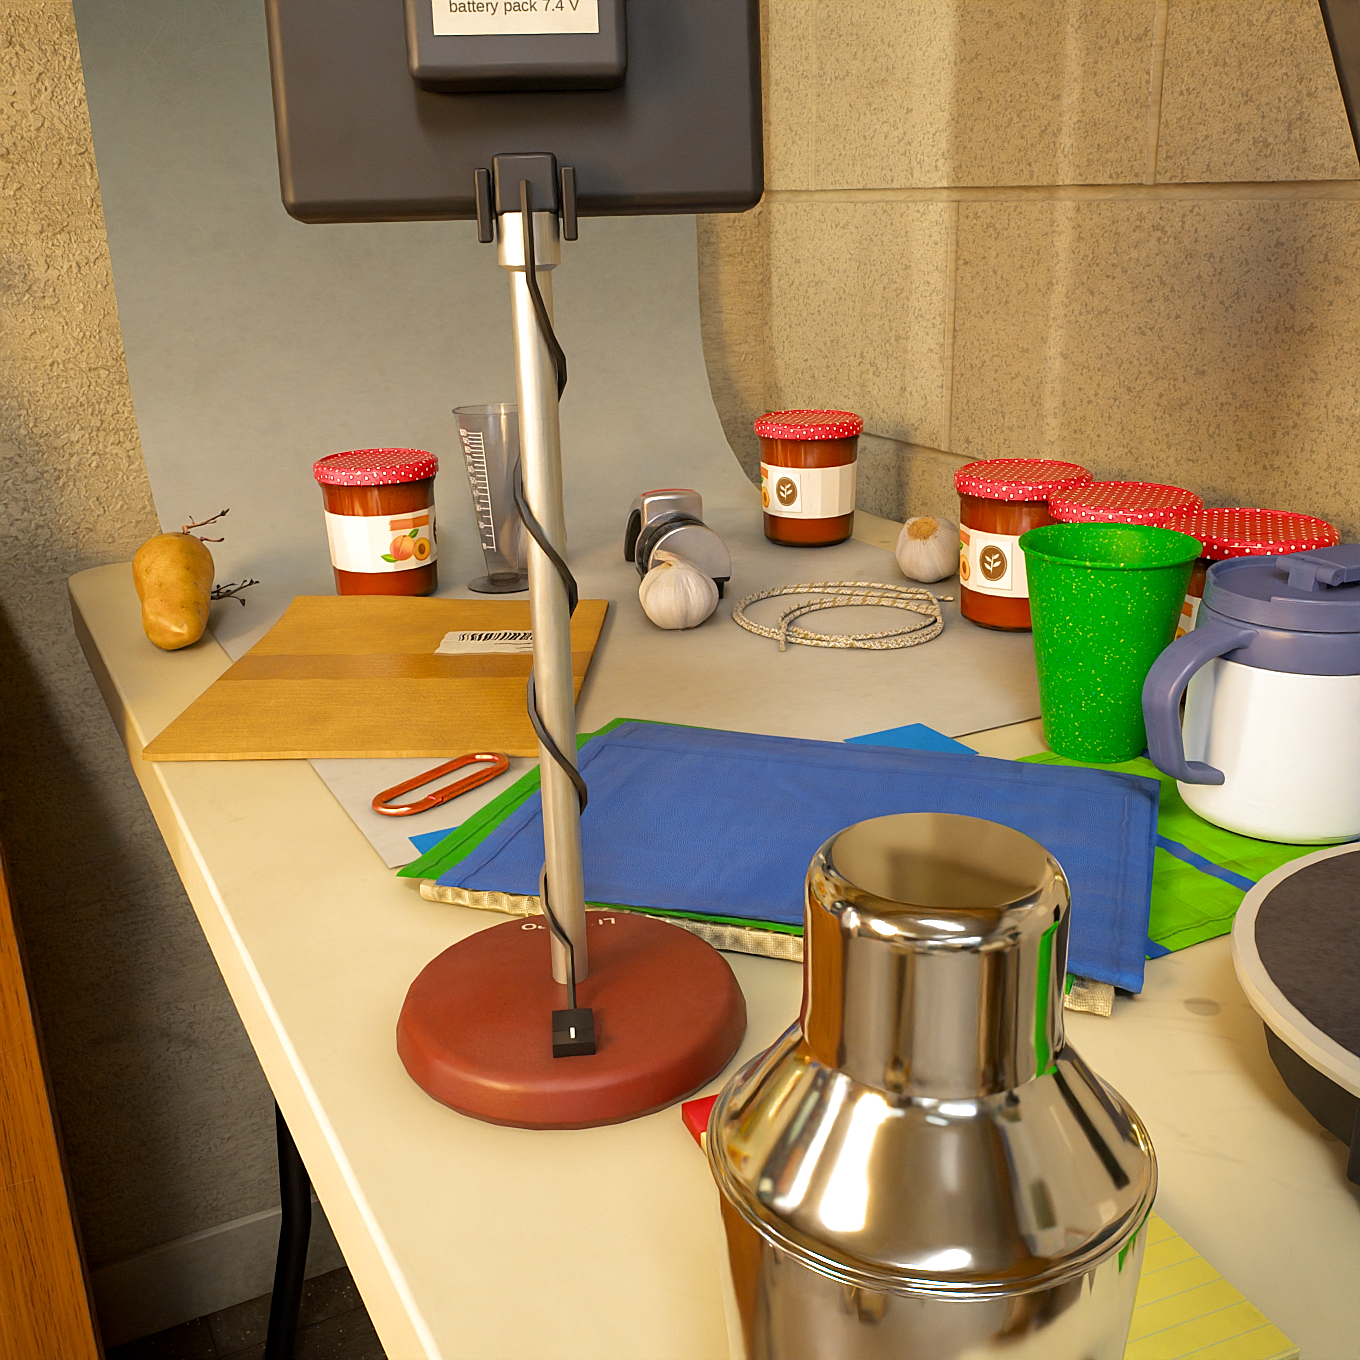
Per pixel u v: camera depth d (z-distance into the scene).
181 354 1.125
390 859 0.620
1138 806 0.632
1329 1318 0.361
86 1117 1.295
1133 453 0.989
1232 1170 0.416
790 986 0.517
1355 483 0.837
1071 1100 0.225
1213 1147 0.426
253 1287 1.410
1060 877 0.221
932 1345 0.212
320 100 0.406
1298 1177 0.412
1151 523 0.789
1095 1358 0.223
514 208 0.402
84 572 1.118
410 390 1.208
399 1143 0.436
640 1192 0.413
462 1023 0.467
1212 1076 0.459
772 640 0.905
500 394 1.242
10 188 1.068
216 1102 1.350
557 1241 0.394
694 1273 0.381
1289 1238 0.389
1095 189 0.982
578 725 0.770
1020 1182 0.214
